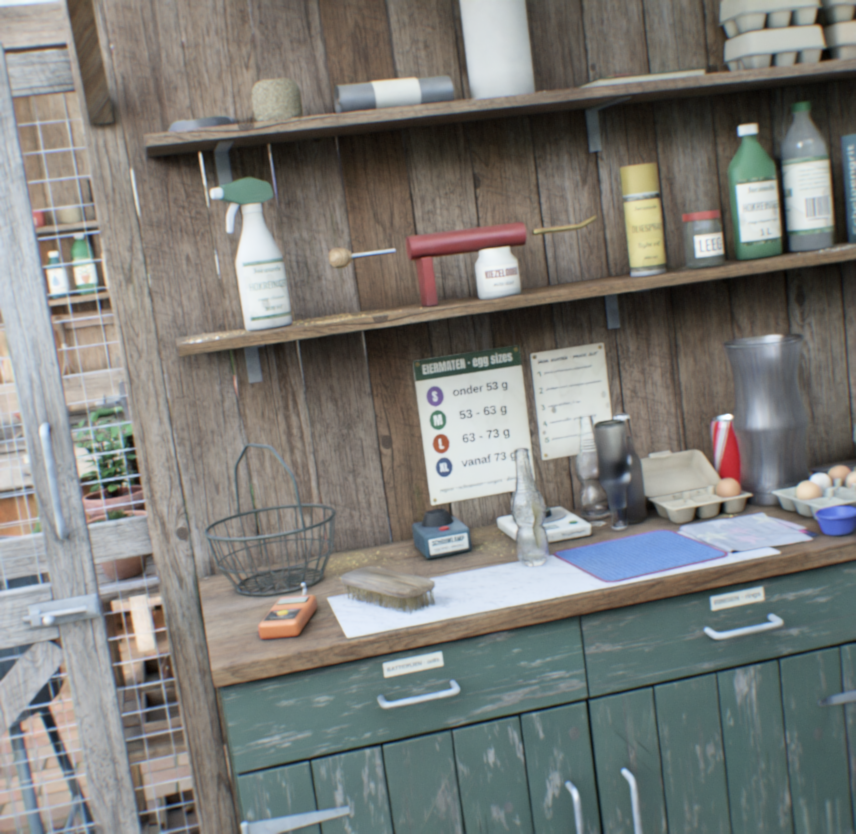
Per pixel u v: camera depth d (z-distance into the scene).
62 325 5.008
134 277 2.151
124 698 2.755
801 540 1.966
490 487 2.344
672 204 2.360
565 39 2.273
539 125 2.282
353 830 1.814
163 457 2.201
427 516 2.197
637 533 2.145
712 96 2.352
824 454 2.499
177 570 2.231
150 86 2.119
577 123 2.298
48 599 1.814
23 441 4.462
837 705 1.973
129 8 2.096
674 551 1.986
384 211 2.236
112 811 1.874
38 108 4.956
